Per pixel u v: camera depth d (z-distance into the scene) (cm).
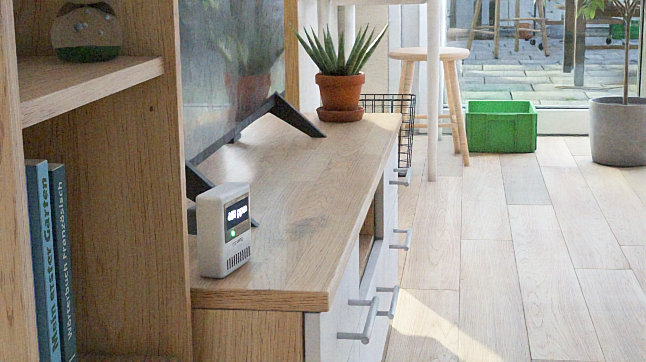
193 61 146.3
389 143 202.8
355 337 128.9
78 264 113.4
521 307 250.8
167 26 106.6
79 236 112.7
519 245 304.3
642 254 293.6
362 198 156.6
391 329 237.5
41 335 98.8
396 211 241.6
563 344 226.6
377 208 203.4
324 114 229.0
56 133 110.6
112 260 112.7
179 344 113.7
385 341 230.0
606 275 274.8
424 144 469.1
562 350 223.2
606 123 411.8
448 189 378.3
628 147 410.3
